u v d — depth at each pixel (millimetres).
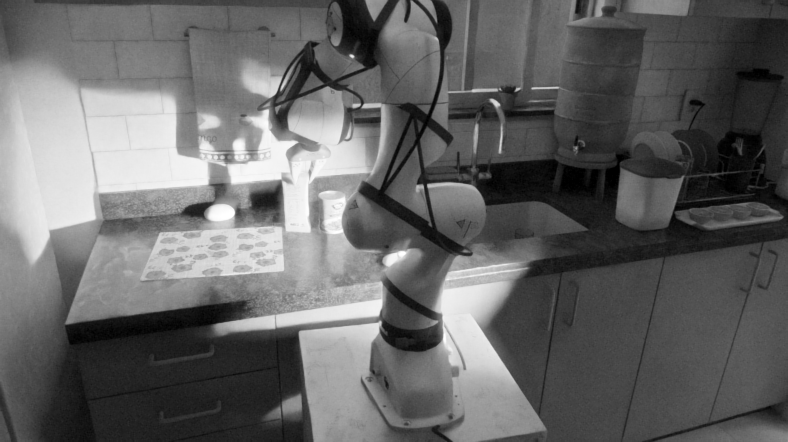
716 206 1789
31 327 1340
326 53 1075
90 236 1659
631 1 1898
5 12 1393
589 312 1641
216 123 1563
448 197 936
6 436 1125
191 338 1257
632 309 1697
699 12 1678
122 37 1493
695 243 1647
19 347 1249
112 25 1475
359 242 904
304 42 1650
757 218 1790
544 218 1949
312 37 1652
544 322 1596
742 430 2175
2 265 1201
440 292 994
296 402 1417
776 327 1981
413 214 902
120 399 1255
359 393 1040
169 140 1628
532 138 2031
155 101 1577
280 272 1366
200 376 1300
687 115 2212
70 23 1443
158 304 1213
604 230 1671
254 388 1360
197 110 1558
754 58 2217
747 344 1961
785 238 1777
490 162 1928
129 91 1546
